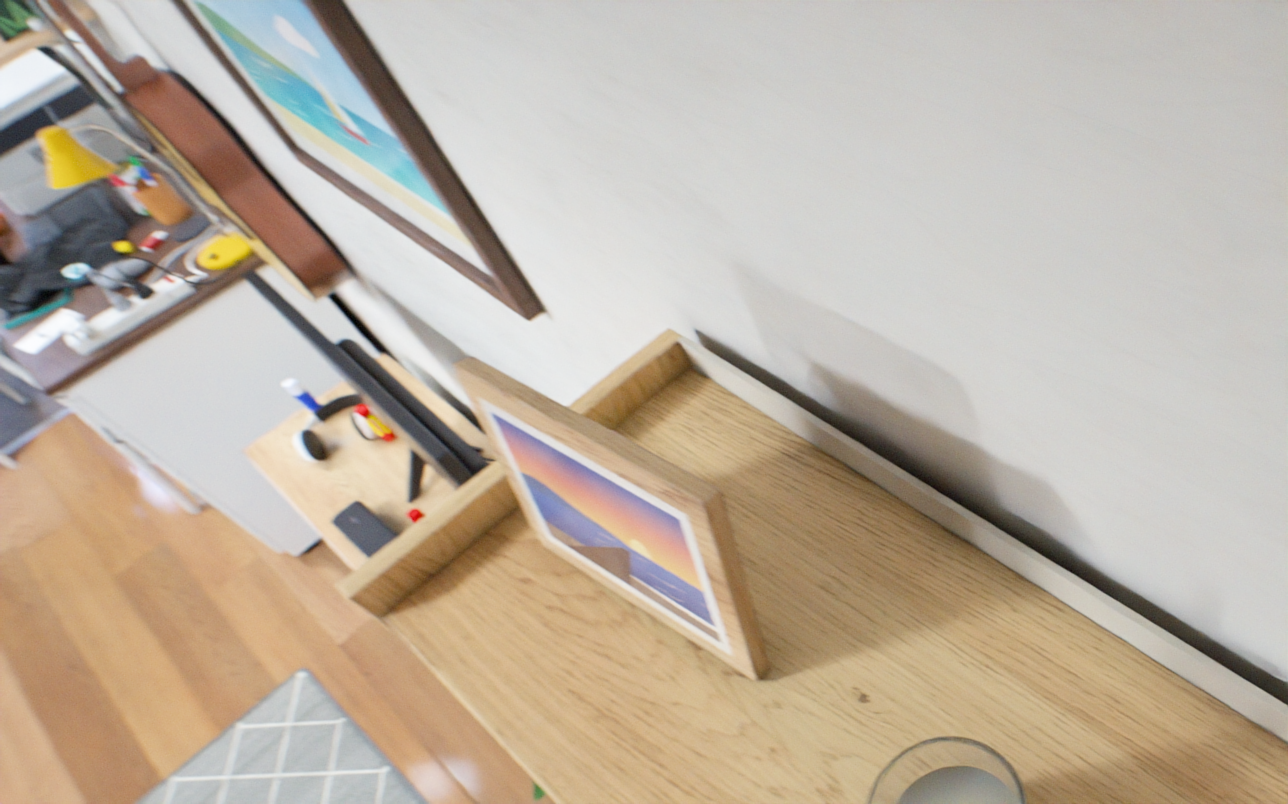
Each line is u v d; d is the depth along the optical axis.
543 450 0.549
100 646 2.454
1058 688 0.566
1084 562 0.592
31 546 2.692
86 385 1.984
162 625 2.474
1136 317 0.391
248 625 2.445
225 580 2.542
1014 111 0.352
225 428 2.240
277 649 2.390
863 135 0.424
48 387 1.927
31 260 2.177
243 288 2.129
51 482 2.841
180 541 2.643
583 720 0.586
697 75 0.480
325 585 2.496
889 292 0.511
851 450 0.658
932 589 0.616
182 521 2.687
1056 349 0.446
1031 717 0.557
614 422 0.728
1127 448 0.466
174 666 2.392
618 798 0.553
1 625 2.530
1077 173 0.353
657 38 0.480
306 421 2.138
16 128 2.225
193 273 2.108
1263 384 0.369
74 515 2.748
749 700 0.582
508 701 0.599
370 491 1.989
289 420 2.146
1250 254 0.326
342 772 2.162
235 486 2.320
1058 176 0.361
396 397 1.576
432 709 2.242
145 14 1.383
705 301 0.700
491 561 0.666
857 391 0.634
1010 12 0.319
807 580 0.630
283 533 2.471
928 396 0.570
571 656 0.614
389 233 1.326
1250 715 0.540
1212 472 0.433
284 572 2.537
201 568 2.576
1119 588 0.585
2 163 2.233
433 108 0.799
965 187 0.403
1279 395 0.367
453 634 0.633
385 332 2.243
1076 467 0.513
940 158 0.400
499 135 0.738
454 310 1.418
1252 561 0.464
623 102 0.557
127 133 2.534
